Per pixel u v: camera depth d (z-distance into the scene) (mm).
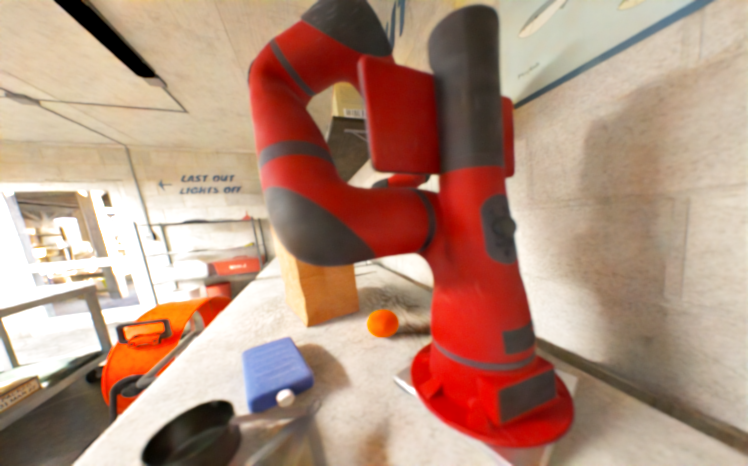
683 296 299
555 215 435
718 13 244
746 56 233
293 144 273
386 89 241
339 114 910
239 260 2378
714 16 246
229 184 2607
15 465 908
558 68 390
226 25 1030
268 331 546
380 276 1029
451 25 231
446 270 288
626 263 348
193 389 358
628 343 360
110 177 2256
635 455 221
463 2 560
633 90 315
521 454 218
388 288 834
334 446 250
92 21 914
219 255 2642
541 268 478
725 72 245
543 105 423
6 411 1020
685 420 315
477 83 233
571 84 377
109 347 1474
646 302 333
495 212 247
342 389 337
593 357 411
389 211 256
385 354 419
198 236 2553
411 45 800
